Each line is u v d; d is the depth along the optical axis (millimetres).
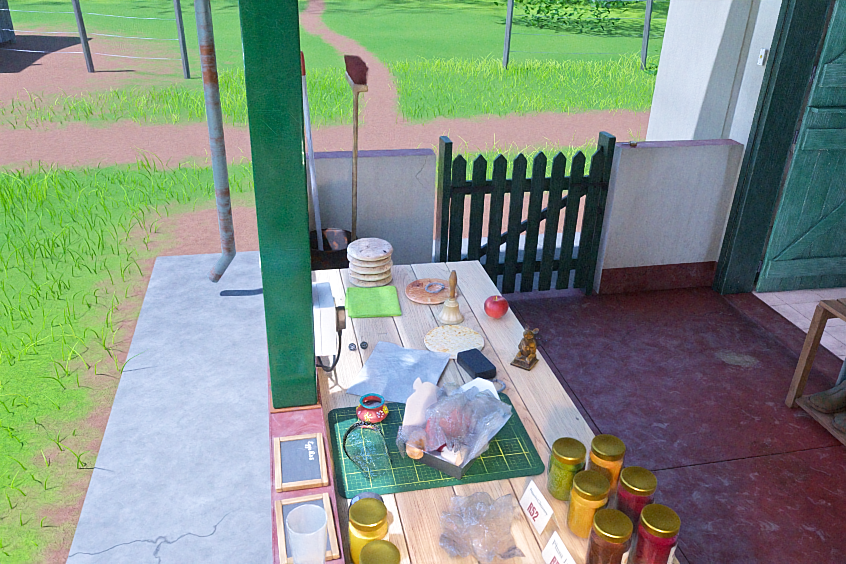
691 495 2541
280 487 1322
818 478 2642
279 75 1228
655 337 3540
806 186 3734
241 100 7383
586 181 3623
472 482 1459
